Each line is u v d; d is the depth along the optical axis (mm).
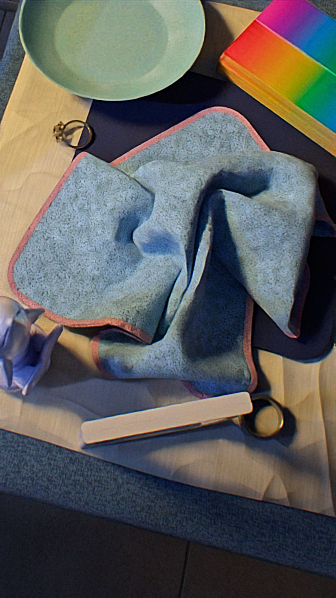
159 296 466
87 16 559
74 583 1188
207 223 469
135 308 459
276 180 495
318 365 477
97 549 1205
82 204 500
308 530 445
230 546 443
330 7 572
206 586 1189
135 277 488
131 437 447
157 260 488
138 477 454
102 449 458
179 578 1192
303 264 471
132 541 1210
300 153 524
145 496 450
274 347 477
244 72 526
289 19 541
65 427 462
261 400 469
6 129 531
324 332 481
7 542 1207
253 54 528
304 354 476
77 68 540
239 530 444
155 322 466
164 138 524
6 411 464
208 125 528
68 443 458
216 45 557
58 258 493
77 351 478
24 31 535
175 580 1191
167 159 519
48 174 520
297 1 548
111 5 563
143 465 455
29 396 468
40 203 512
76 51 546
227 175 482
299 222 472
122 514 448
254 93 534
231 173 483
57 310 478
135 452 457
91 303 480
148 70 538
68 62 542
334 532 444
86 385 471
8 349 393
